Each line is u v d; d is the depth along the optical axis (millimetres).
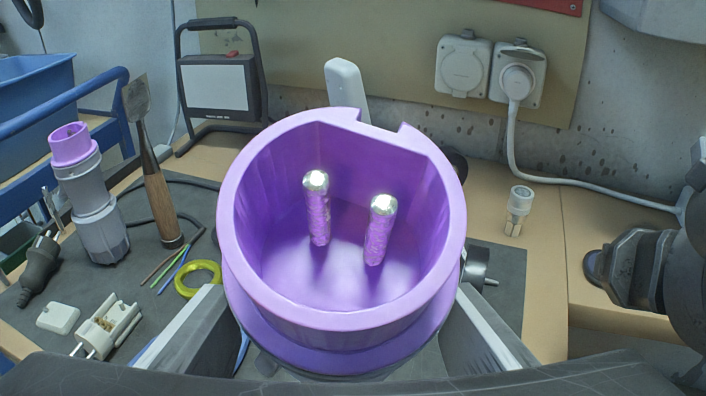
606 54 462
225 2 606
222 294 101
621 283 225
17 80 539
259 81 567
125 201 519
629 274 224
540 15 460
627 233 233
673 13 269
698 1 258
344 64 423
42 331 324
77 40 795
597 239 454
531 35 479
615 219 486
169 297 381
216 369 85
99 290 380
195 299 96
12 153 575
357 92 433
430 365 323
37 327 327
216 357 86
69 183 343
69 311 341
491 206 515
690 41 275
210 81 570
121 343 327
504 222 487
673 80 437
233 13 613
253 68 554
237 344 107
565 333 342
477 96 499
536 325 354
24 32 854
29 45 875
